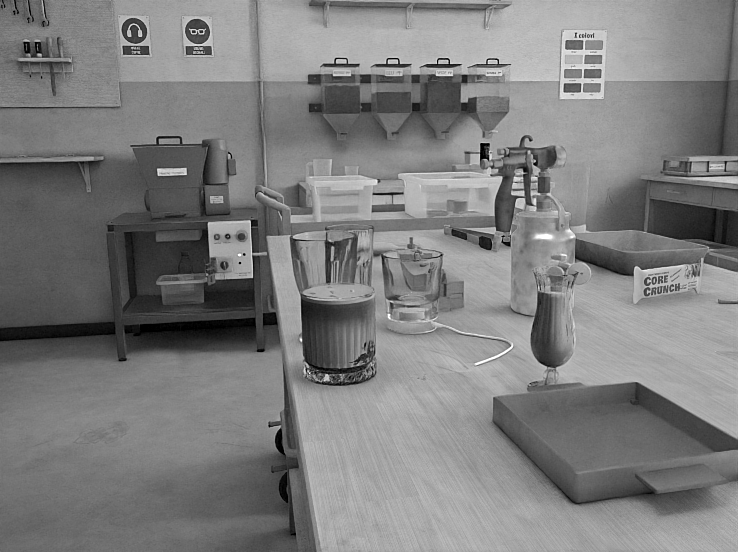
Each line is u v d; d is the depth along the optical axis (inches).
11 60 147.69
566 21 167.66
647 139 177.42
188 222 140.07
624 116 175.08
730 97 177.47
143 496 88.92
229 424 110.87
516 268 40.55
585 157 175.44
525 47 167.17
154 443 104.36
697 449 22.86
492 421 25.71
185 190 144.25
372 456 23.04
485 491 20.68
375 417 26.23
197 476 93.97
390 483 21.24
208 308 146.57
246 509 85.44
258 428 109.19
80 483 92.53
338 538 18.37
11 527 82.23
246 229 138.99
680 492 20.45
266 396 122.63
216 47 154.91
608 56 171.26
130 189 157.69
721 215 177.97
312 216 92.73
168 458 99.39
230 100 157.64
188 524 82.31
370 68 161.74
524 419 25.46
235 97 157.70
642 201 180.64
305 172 163.85
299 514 68.35
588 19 168.51
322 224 77.99
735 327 37.50
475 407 27.05
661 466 20.28
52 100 150.65
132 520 83.36
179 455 100.28
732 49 175.95
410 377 30.51
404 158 167.34
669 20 172.16
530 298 40.11
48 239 156.74
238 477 93.53
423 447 23.65
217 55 155.28
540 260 39.37
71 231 157.26
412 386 29.41
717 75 177.33
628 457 22.37
